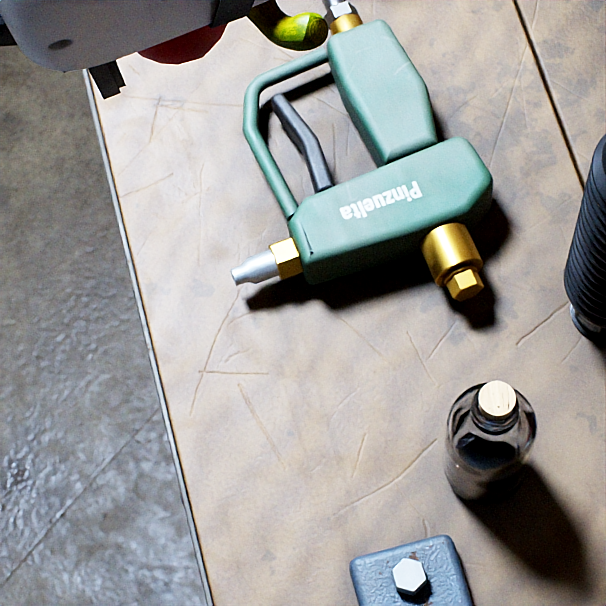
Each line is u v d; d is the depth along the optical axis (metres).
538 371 0.755
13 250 1.797
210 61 0.832
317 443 0.747
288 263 0.758
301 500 0.737
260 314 0.774
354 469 0.741
